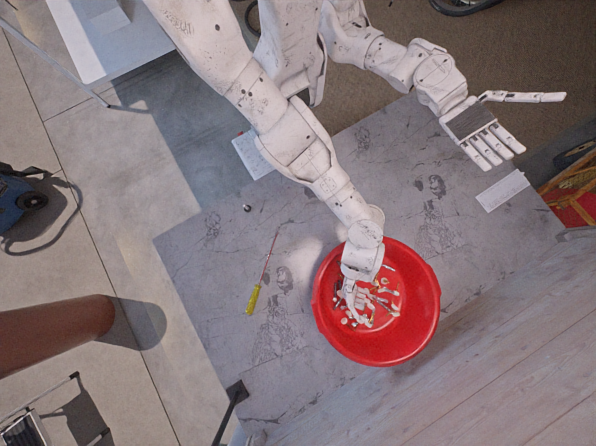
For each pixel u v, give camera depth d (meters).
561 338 0.471
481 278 0.768
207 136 1.732
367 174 0.838
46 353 1.119
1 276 1.581
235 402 0.667
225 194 1.651
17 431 1.209
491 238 0.790
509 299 0.662
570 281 0.597
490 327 0.605
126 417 1.417
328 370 0.729
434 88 0.483
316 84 0.699
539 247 0.782
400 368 0.650
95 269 1.577
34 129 1.771
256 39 1.864
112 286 1.560
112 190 1.673
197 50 0.303
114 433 1.404
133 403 1.430
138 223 1.627
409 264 0.695
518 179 0.823
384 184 0.830
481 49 1.808
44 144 1.747
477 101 0.471
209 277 0.786
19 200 1.501
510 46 1.807
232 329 0.756
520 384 0.433
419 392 0.541
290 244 0.800
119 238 1.611
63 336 1.183
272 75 0.561
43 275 1.577
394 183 0.830
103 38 1.630
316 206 0.821
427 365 0.605
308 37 0.500
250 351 0.743
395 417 0.516
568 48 1.794
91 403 1.435
